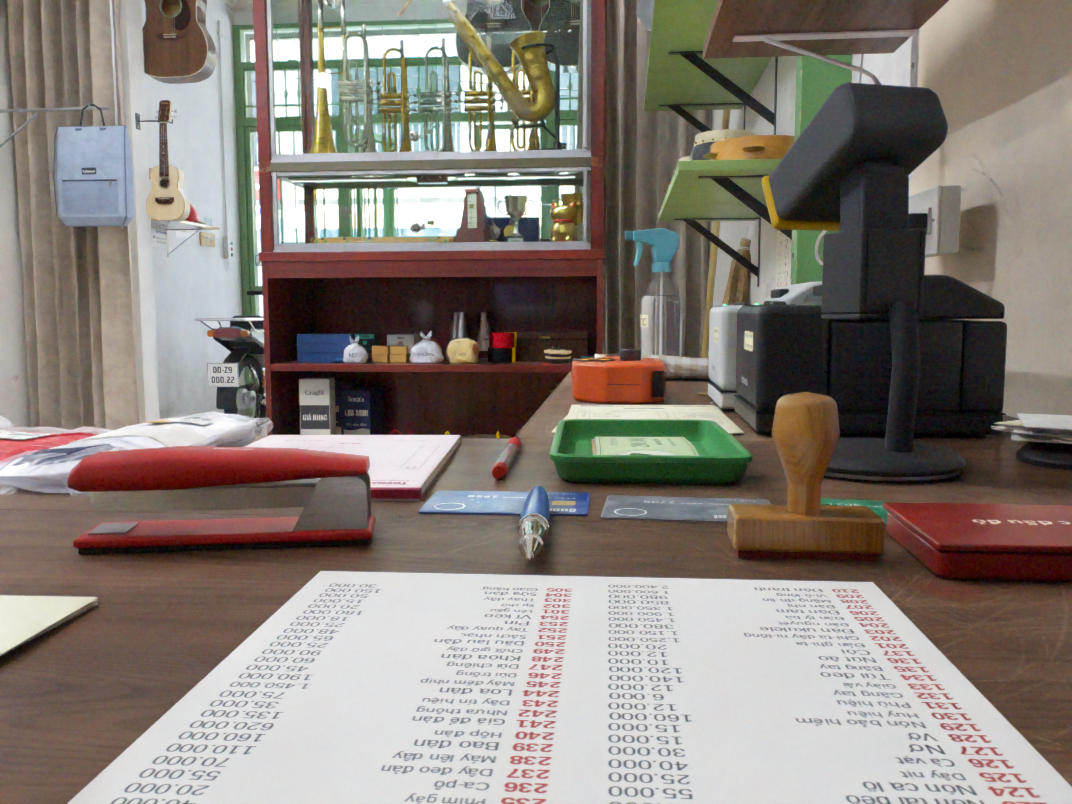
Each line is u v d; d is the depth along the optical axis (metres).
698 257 4.232
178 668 0.259
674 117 4.176
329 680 0.249
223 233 6.882
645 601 0.315
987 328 0.696
